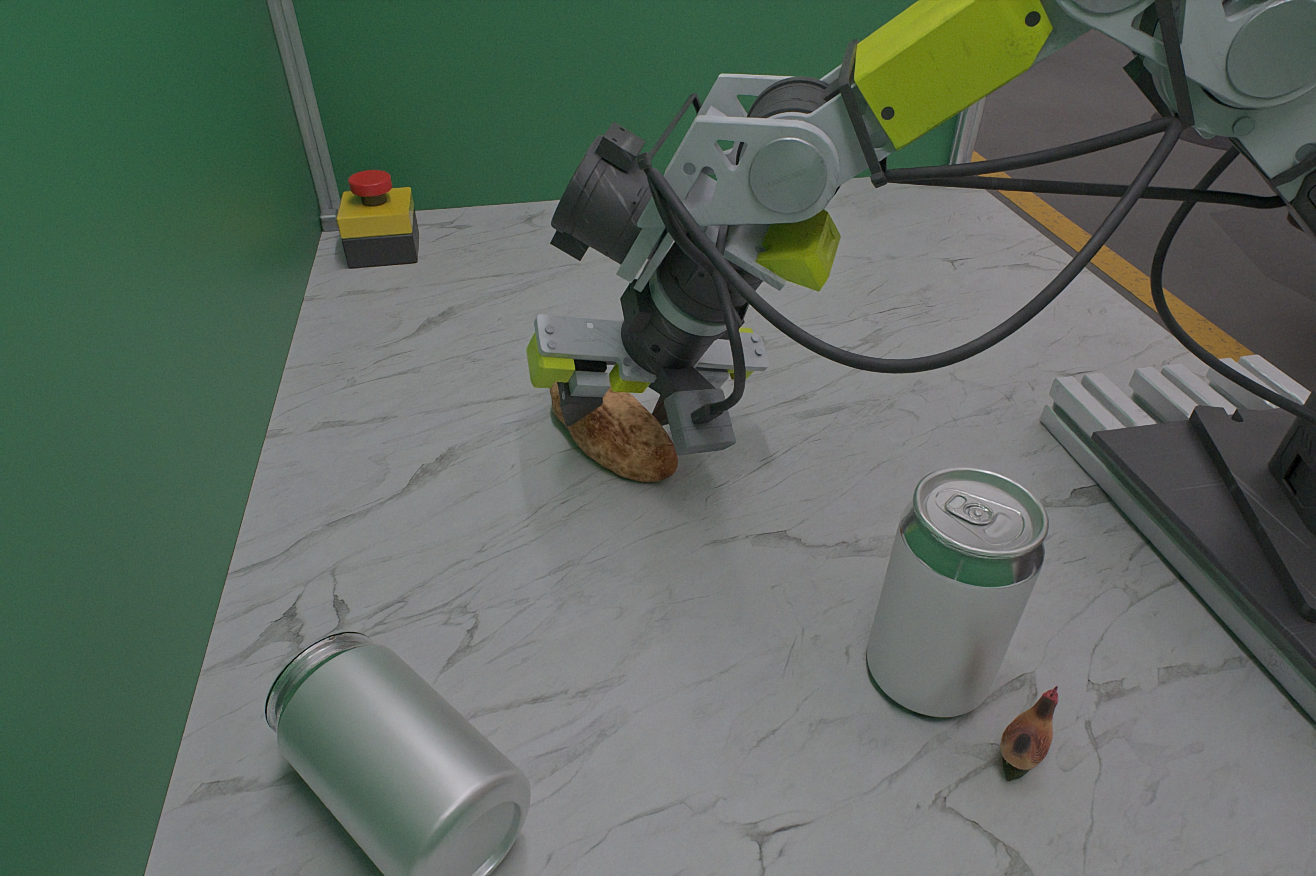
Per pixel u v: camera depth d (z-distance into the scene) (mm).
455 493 576
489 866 369
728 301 421
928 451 613
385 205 827
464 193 947
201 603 474
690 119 944
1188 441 548
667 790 408
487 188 948
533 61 875
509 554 531
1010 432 631
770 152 392
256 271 652
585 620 490
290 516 558
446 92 878
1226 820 397
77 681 342
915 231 908
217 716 440
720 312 475
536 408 654
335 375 689
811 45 919
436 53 853
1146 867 380
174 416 467
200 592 474
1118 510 564
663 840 389
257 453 602
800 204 405
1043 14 343
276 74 788
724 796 406
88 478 369
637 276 825
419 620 490
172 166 508
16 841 293
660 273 483
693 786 410
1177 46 332
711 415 484
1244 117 354
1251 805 403
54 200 368
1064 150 364
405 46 844
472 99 887
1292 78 333
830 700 448
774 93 423
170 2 537
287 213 767
